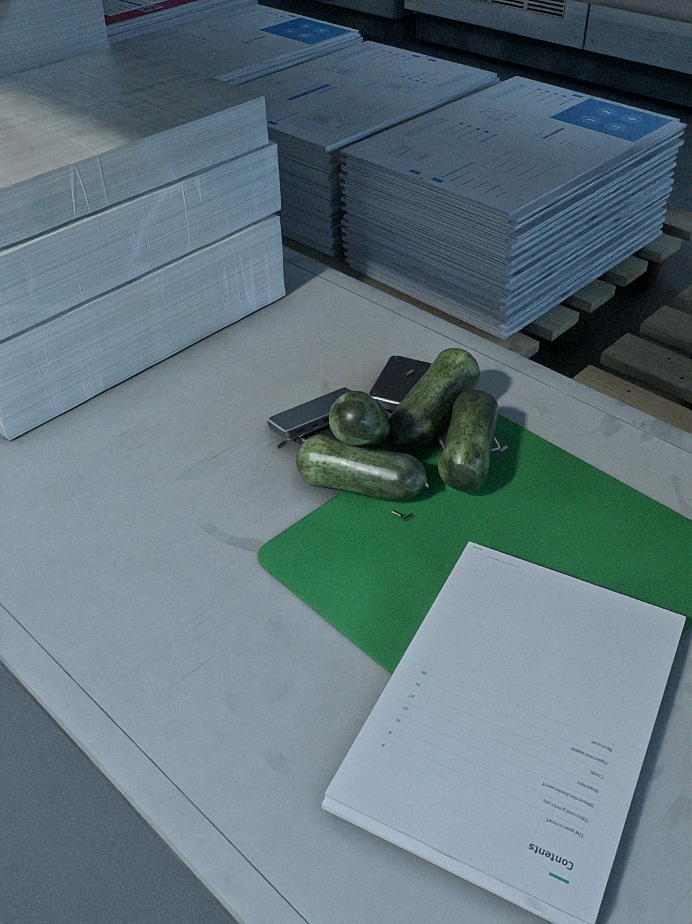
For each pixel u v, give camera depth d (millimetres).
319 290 1295
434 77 1606
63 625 838
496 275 1242
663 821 682
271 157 1149
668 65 2216
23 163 942
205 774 720
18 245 945
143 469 1004
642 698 734
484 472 916
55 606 856
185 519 942
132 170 1001
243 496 967
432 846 644
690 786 703
